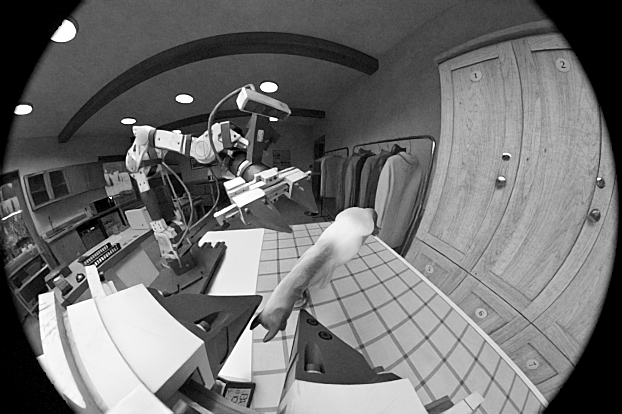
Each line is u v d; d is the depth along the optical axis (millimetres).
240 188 163
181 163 3129
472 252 234
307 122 3488
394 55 590
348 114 1701
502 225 138
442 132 305
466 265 249
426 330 162
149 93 625
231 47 527
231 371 110
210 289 287
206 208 3443
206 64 697
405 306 242
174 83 741
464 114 197
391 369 111
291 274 81
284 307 60
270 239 585
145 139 121
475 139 192
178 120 1752
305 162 4318
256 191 165
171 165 2787
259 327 214
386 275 363
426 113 601
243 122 3032
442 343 115
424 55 362
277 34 532
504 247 125
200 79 904
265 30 481
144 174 153
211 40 397
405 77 624
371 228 132
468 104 167
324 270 102
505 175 120
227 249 485
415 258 505
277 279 365
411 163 642
